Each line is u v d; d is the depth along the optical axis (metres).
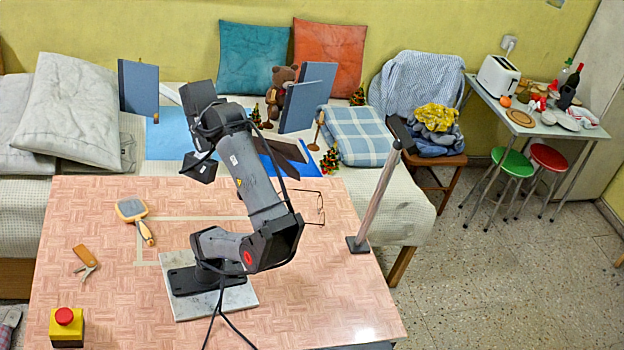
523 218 3.120
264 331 1.109
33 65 2.213
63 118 1.681
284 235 0.900
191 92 0.920
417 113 2.615
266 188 0.859
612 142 2.999
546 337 2.367
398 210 2.088
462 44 2.760
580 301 2.618
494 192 3.279
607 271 2.875
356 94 2.477
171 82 2.379
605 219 3.329
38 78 1.839
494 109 2.616
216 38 2.386
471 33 2.722
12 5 1.992
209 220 1.342
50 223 1.206
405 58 2.582
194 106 0.920
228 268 1.203
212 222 1.339
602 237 3.148
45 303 1.027
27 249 1.681
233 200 1.423
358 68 2.503
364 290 1.265
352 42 2.470
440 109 2.631
